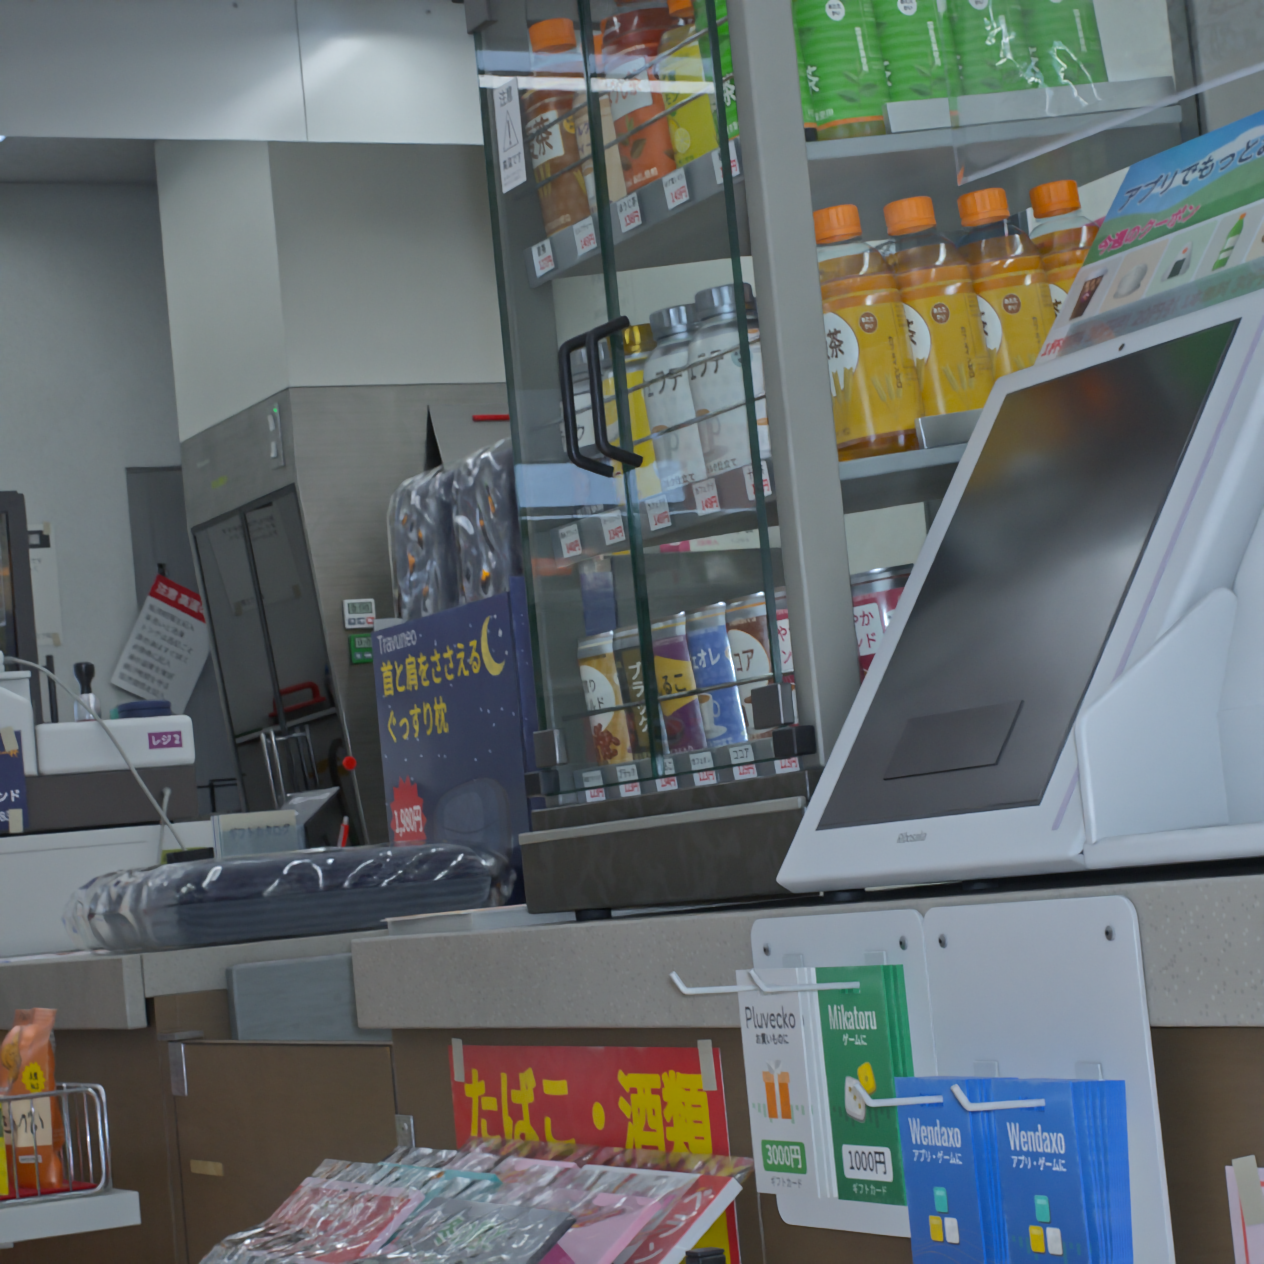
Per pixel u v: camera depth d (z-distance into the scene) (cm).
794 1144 183.0
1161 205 199.1
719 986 195.3
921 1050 173.8
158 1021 304.9
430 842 347.7
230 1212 288.7
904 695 188.0
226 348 723.4
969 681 181.8
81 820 443.0
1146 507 174.6
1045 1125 156.7
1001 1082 160.3
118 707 451.9
